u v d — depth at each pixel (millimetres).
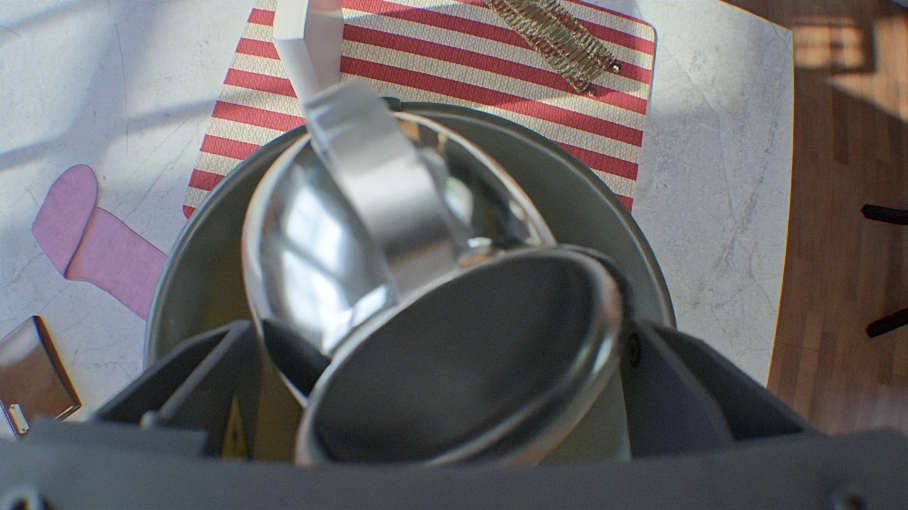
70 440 53
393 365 162
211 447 56
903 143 1501
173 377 103
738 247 588
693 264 582
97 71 571
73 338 531
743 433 99
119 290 539
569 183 339
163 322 312
